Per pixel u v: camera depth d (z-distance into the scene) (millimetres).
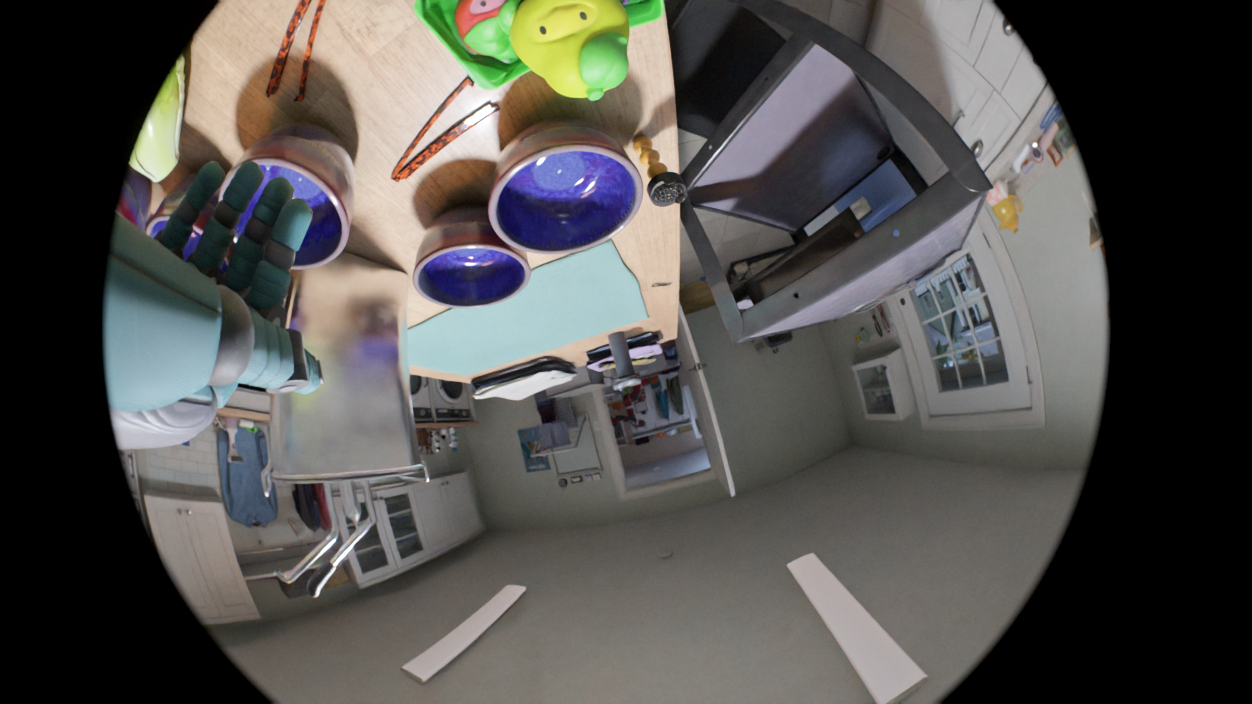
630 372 784
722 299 574
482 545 2573
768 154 546
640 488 2913
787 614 714
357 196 186
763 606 857
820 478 2078
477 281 316
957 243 314
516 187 222
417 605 1155
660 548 1979
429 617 1037
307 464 134
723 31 531
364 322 240
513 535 2891
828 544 1096
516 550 2406
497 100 163
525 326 601
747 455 2736
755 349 3021
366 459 190
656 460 6136
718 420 2923
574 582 1650
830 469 2143
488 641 893
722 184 640
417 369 700
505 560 2152
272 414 124
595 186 246
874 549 782
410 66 109
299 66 55
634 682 568
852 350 2261
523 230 239
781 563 1166
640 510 2838
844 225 352
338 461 163
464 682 500
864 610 424
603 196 250
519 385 951
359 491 1513
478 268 314
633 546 2147
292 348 52
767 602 875
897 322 1508
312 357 68
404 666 451
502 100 164
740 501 2431
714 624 862
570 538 2620
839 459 2244
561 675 646
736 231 2164
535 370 878
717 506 2526
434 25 70
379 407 226
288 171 103
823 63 286
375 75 101
